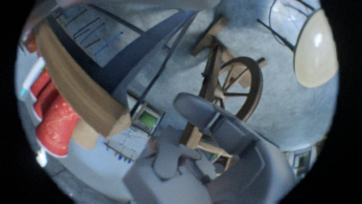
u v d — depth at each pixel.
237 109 1.193
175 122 2.932
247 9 0.426
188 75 1.116
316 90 0.342
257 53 0.594
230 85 0.446
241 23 0.512
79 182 0.747
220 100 0.447
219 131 0.071
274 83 0.665
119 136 2.184
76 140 0.133
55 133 0.058
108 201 0.786
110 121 0.076
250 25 0.488
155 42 0.180
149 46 0.171
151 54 0.185
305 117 0.595
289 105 0.693
